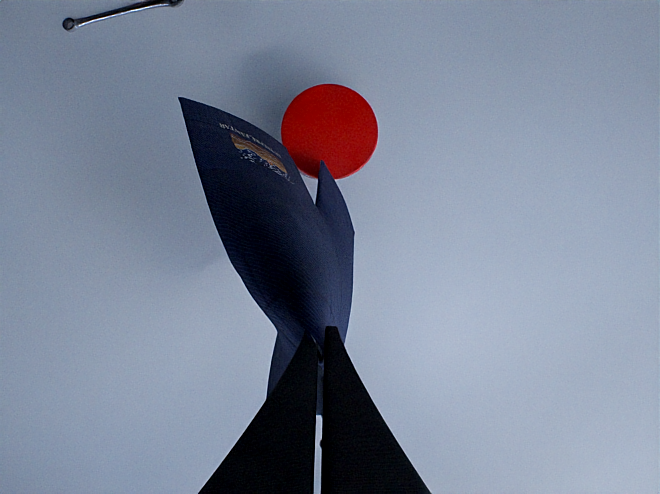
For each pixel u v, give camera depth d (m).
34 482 0.468
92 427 0.463
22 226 0.428
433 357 0.477
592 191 0.465
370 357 0.472
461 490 0.506
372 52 0.429
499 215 0.461
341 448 0.097
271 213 0.186
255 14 0.416
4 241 0.428
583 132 0.455
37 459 0.464
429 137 0.445
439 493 0.504
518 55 0.439
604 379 0.499
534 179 0.458
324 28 0.423
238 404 0.470
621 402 0.506
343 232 0.327
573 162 0.459
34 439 0.461
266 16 0.417
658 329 0.496
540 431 0.502
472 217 0.459
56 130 0.417
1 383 0.449
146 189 0.433
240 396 0.469
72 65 0.409
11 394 0.451
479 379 0.485
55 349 0.448
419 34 0.430
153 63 0.416
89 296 0.443
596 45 0.442
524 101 0.446
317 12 0.420
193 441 0.473
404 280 0.463
